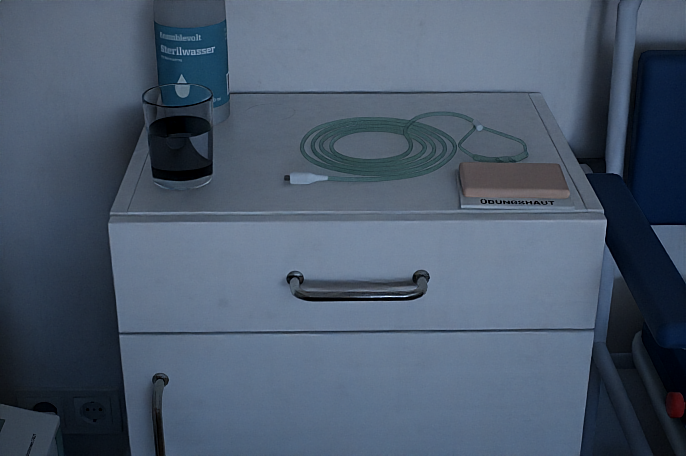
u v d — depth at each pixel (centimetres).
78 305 159.9
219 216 112.0
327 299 110.0
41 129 148.1
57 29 142.3
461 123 135.5
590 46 144.8
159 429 116.3
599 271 114.2
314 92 146.7
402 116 137.6
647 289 106.8
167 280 113.5
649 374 138.3
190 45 128.9
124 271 113.0
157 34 130.4
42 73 144.8
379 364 118.5
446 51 144.7
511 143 129.7
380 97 143.9
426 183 119.2
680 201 139.9
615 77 137.7
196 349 117.2
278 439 122.4
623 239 116.2
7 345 162.5
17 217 153.6
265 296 114.6
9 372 164.6
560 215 112.5
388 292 110.2
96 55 143.9
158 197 115.8
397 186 118.5
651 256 112.7
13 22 141.8
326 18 142.4
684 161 138.0
